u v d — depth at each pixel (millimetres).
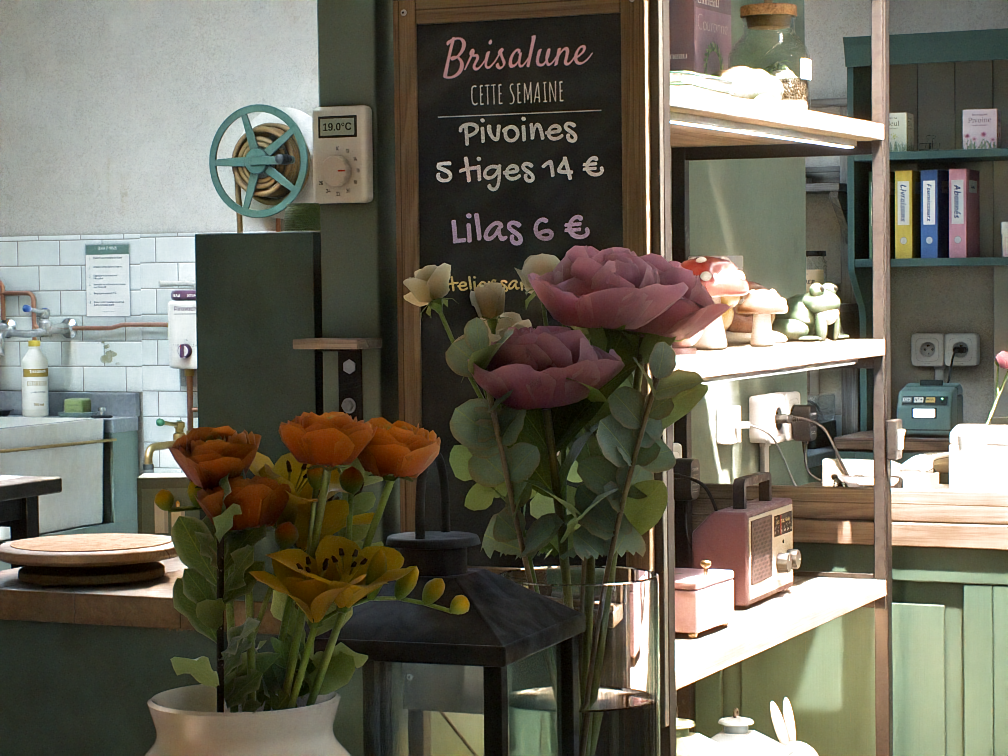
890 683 3706
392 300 2992
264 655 1241
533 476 1652
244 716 1206
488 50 2876
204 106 7113
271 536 3060
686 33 3592
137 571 3285
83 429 6999
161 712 1224
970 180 6008
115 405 7245
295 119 6917
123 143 7233
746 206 4194
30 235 7383
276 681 1243
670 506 2848
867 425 6165
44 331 7194
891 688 3711
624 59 2802
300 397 3034
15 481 5201
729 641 3093
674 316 1663
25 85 7366
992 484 3811
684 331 1680
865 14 6291
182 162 7152
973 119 5974
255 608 3074
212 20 7089
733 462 4141
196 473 1210
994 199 6143
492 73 2875
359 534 1262
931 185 6000
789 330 3589
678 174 3801
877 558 3689
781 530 3512
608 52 2814
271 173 6800
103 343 7281
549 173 2851
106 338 7276
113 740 3182
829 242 6357
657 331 1675
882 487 3681
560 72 2840
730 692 3887
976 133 5974
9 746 3250
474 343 1629
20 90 7374
